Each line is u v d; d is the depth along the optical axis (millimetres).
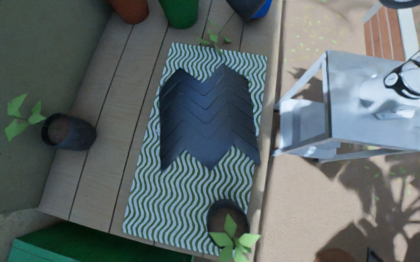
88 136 373
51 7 318
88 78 443
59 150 401
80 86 439
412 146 525
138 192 373
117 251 388
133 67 445
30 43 296
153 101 421
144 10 455
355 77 587
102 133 407
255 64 434
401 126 541
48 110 361
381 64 596
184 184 374
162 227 356
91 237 421
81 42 411
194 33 463
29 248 325
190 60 442
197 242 347
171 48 453
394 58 1081
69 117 332
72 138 332
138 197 371
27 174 336
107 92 433
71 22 370
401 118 544
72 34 380
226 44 451
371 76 581
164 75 435
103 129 409
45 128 334
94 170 388
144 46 459
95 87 436
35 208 372
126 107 420
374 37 1277
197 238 349
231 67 434
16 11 262
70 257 322
